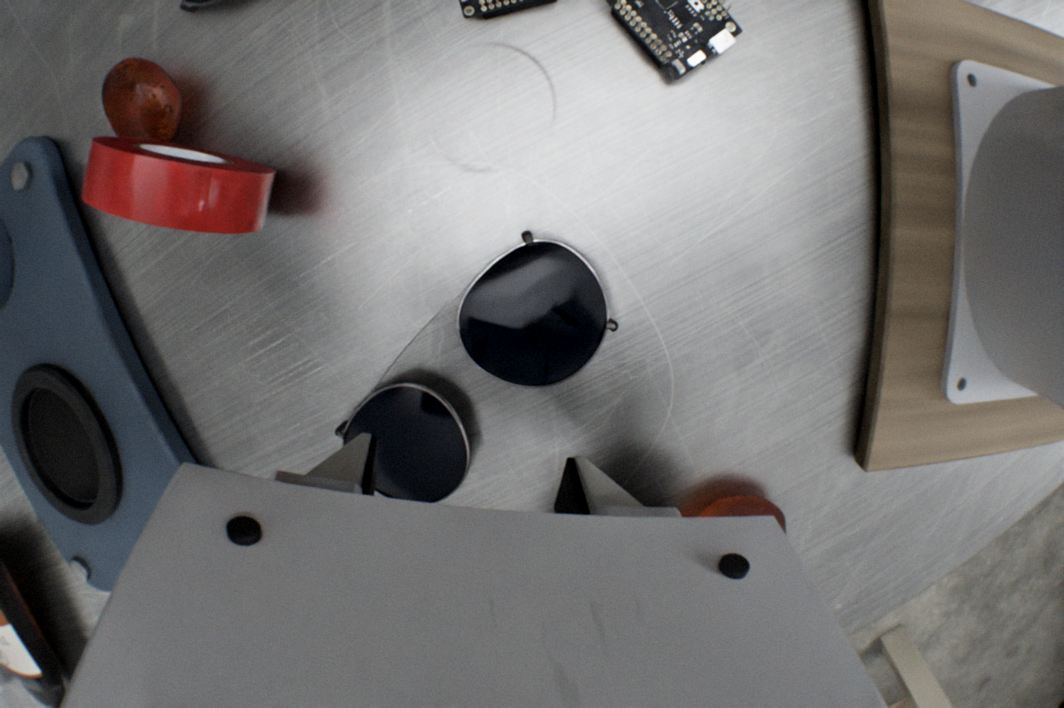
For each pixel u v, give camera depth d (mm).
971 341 181
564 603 89
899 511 213
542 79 201
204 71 211
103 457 221
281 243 219
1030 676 1176
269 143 213
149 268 227
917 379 191
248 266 222
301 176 214
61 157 224
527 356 204
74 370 225
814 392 209
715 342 210
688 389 213
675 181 202
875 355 197
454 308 216
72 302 219
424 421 211
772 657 79
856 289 201
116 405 224
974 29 165
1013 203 143
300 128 211
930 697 887
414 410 211
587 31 196
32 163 211
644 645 82
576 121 202
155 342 232
